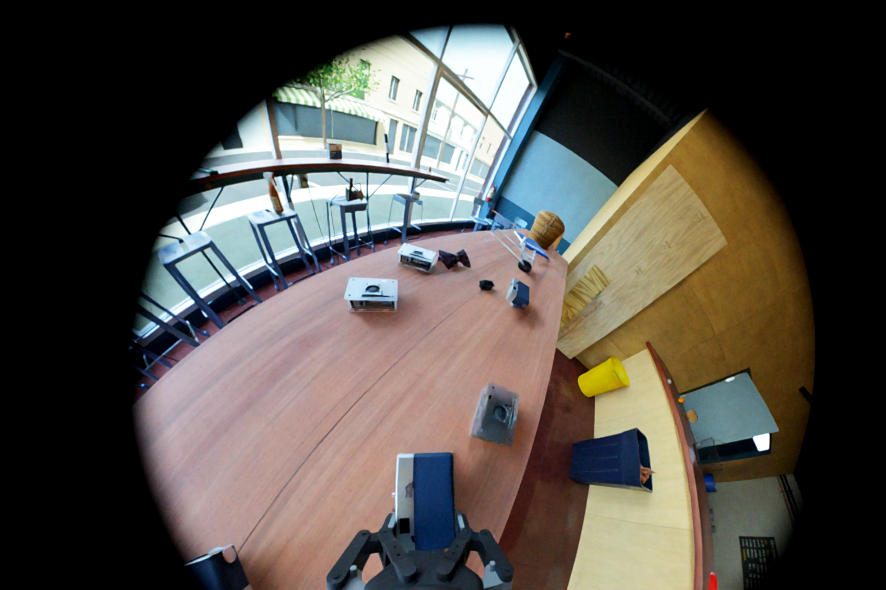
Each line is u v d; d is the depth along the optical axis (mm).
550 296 687
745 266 660
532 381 376
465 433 255
